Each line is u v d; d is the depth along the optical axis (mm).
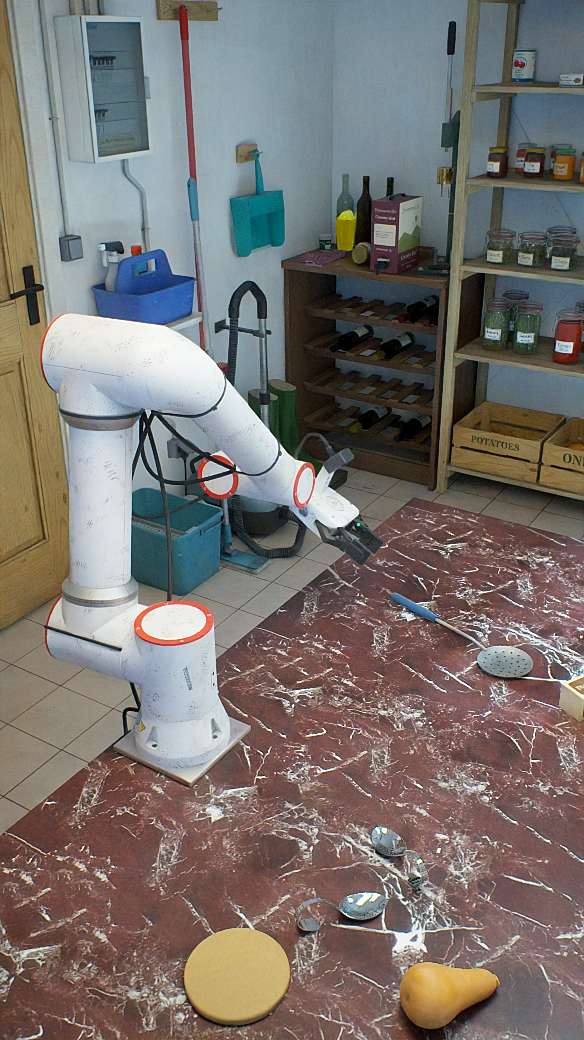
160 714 1410
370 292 4189
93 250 2976
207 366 1293
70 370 1308
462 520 2171
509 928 1182
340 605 1852
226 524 3382
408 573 1960
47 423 2982
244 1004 1078
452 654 1704
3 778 2435
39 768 2468
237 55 3348
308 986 1112
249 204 3458
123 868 1271
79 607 1411
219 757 1455
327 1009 1086
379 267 3599
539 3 3385
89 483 1361
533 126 3557
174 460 3589
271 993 1090
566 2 3338
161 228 3222
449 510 2217
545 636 1752
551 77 3458
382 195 3983
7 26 2518
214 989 1096
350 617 1814
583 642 1734
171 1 2986
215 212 3450
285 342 4040
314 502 1701
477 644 1711
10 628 3052
